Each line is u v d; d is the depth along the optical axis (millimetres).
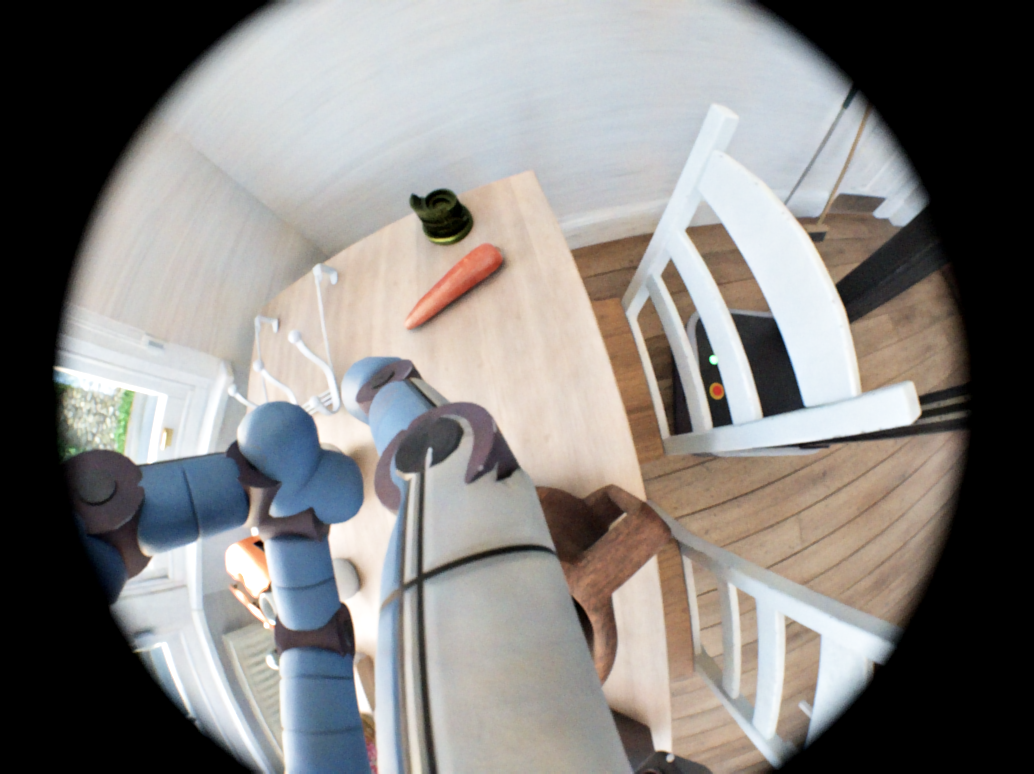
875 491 583
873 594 449
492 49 366
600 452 267
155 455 317
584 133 634
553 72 439
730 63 330
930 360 528
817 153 480
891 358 648
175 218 291
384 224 843
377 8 210
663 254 398
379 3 200
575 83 471
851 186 620
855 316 406
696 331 732
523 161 721
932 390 505
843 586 536
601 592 94
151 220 232
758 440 250
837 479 673
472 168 716
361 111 442
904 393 78
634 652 206
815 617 130
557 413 285
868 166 464
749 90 393
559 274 320
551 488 210
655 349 994
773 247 182
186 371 360
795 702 421
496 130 599
